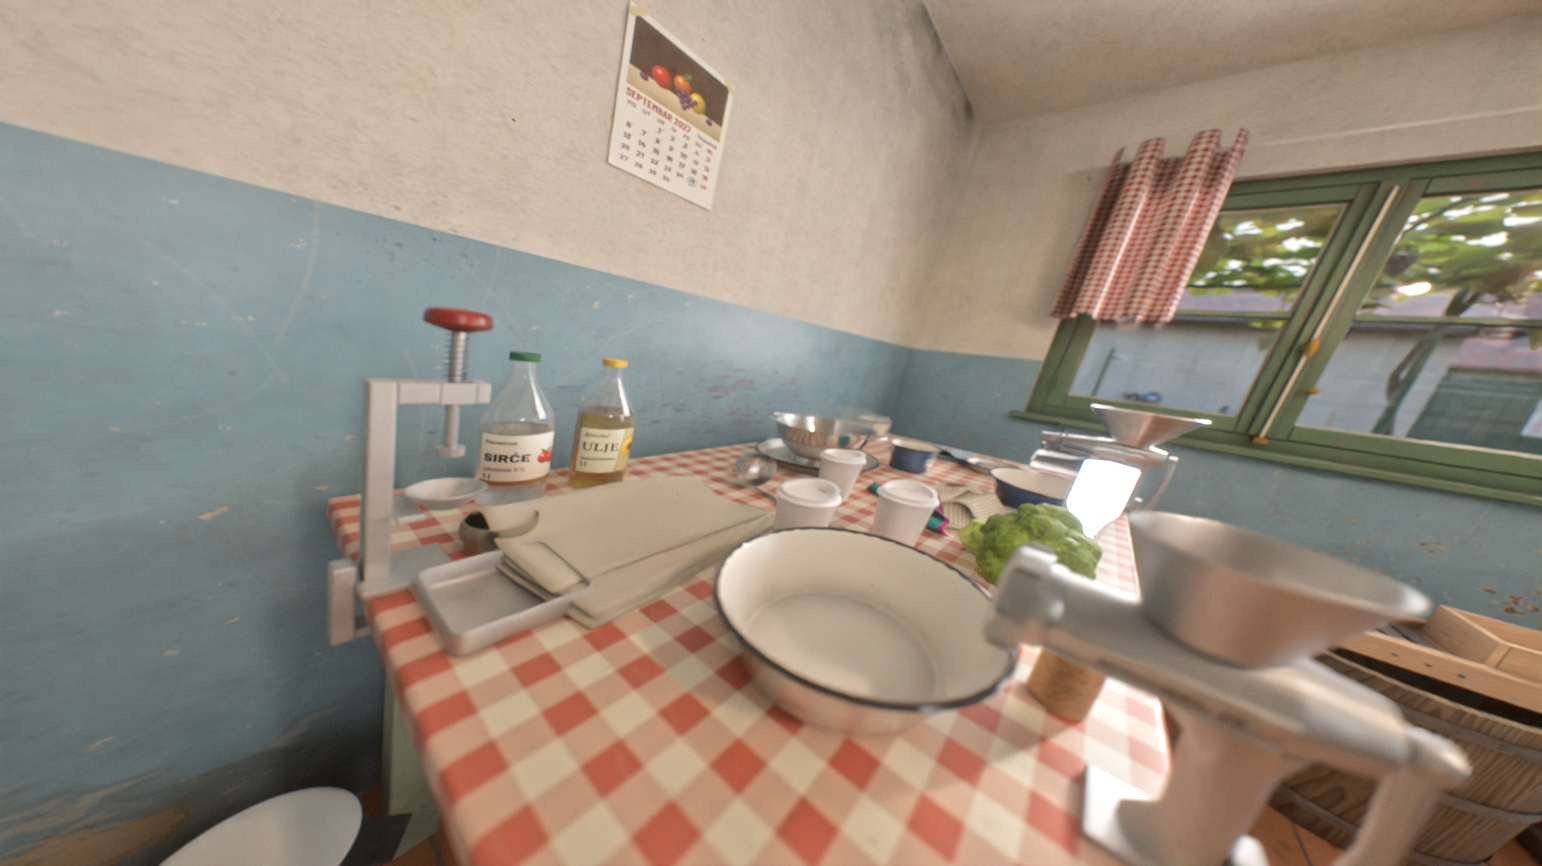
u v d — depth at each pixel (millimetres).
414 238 510
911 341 1770
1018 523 472
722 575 331
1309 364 1141
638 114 652
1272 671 188
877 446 1267
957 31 1171
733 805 221
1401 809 175
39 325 354
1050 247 1478
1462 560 993
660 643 331
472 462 642
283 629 539
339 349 493
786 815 219
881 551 432
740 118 794
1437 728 711
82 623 420
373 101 450
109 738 459
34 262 343
